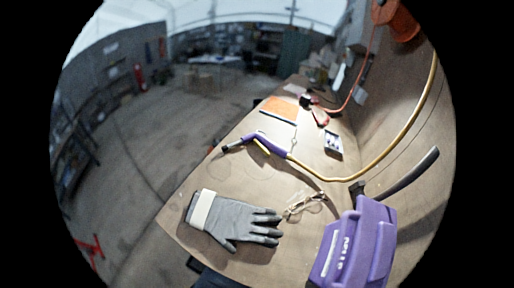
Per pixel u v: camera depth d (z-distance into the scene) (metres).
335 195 0.281
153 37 1.919
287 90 0.758
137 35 1.403
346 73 0.856
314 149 0.400
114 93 1.704
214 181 0.287
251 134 0.381
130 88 2.189
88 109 0.981
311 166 0.348
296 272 0.146
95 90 0.999
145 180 1.003
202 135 1.581
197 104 2.128
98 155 0.955
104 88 1.315
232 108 2.110
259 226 0.209
